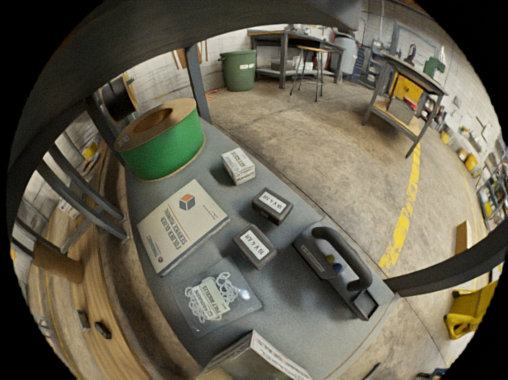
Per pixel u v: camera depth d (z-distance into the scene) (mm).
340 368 184
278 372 193
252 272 359
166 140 438
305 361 217
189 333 262
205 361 218
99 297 260
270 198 408
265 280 347
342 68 2231
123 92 526
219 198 481
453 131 1404
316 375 184
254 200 406
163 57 967
